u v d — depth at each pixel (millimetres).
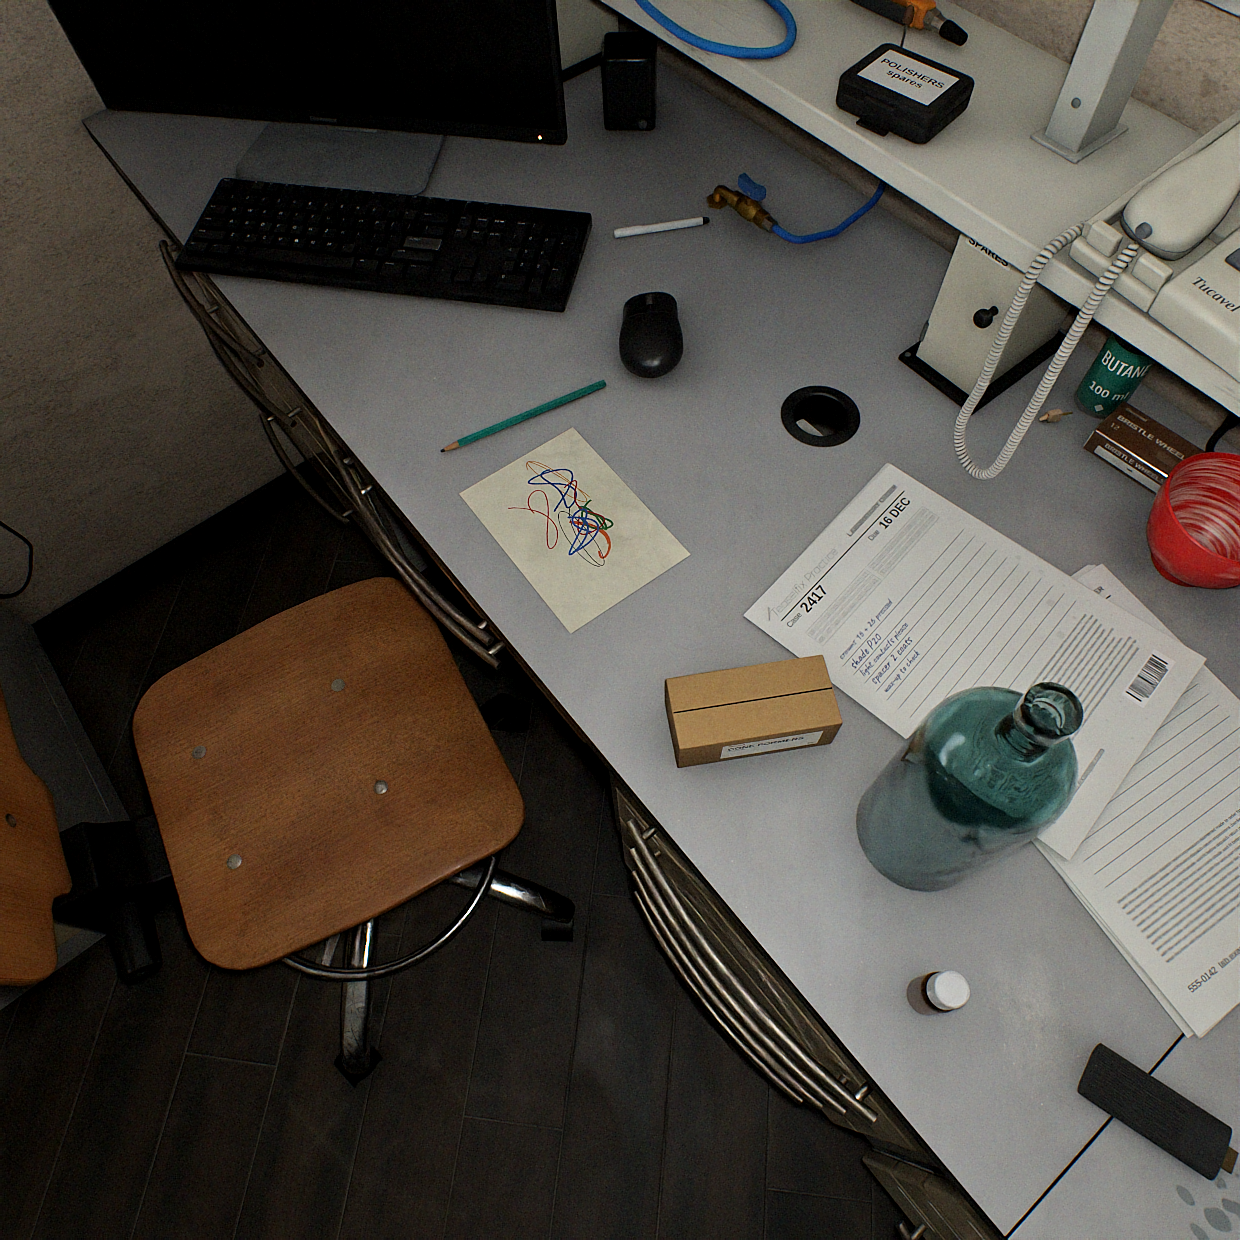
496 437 802
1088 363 822
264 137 1022
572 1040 1295
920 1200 801
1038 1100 534
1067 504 746
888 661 677
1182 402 794
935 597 703
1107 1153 519
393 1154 1231
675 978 1332
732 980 677
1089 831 610
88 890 916
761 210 902
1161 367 791
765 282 888
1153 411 791
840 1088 638
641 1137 1231
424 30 843
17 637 1458
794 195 952
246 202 941
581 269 906
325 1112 1259
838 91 647
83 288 1231
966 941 581
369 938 1247
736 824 625
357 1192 1210
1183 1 608
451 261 897
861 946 582
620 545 740
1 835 786
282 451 1387
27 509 1420
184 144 1041
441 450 792
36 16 977
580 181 976
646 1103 1252
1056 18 686
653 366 806
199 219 944
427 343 863
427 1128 1246
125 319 1304
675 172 978
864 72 638
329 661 1070
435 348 859
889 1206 1180
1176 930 577
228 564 1723
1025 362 815
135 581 1663
